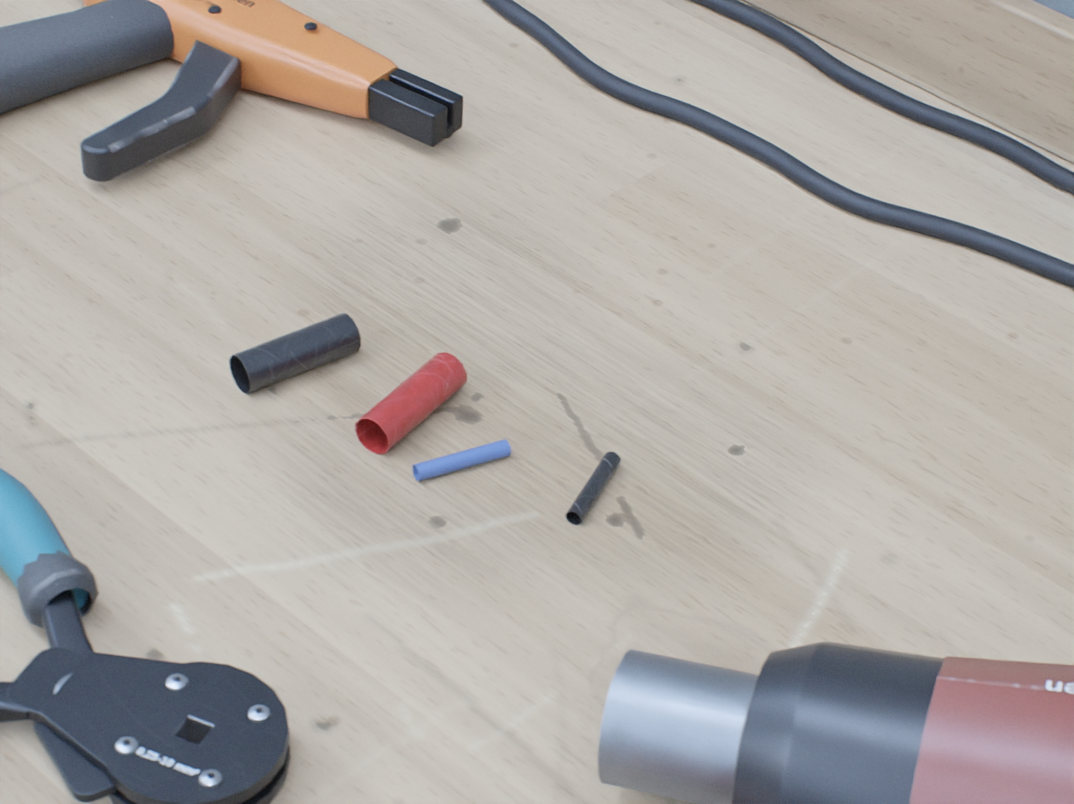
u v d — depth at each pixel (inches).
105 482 25.66
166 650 23.67
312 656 23.72
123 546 24.86
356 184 30.66
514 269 29.33
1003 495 26.37
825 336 28.58
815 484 26.33
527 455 26.45
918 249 30.20
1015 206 31.14
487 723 23.12
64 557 23.64
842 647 21.34
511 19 34.13
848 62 33.95
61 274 28.69
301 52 31.51
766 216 30.61
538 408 27.13
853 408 27.47
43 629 23.81
